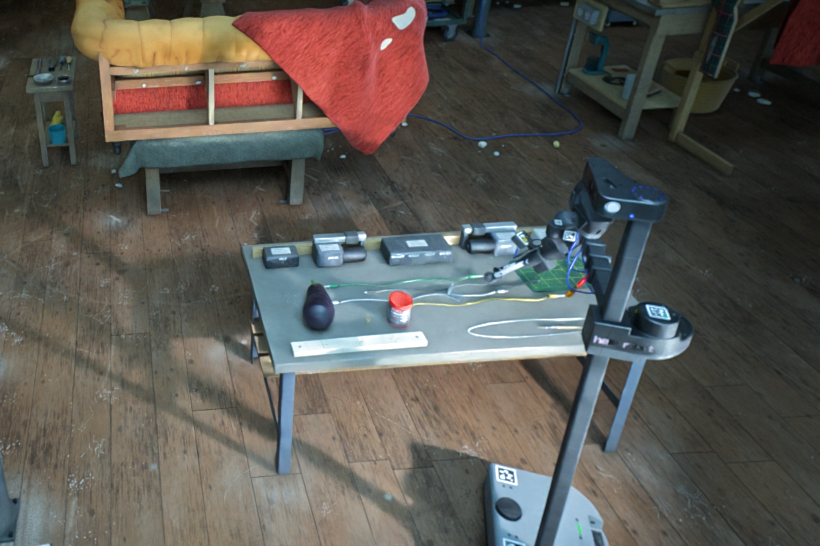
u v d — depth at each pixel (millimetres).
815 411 2944
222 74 3926
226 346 3255
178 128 3853
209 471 2712
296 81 3669
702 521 2550
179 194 4362
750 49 6065
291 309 2620
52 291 3613
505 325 2537
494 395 3002
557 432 2848
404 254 2798
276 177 4508
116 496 2635
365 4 4000
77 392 3050
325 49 3616
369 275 2778
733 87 5461
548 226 2267
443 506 2585
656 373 3102
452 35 6417
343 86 3732
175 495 2632
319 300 2487
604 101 4988
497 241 2836
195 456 2768
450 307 2618
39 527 2546
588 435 2838
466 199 4249
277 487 2652
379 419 2902
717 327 3334
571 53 5298
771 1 4065
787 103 5216
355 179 4466
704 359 3171
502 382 3060
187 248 3891
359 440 2818
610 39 6358
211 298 3537
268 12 3634
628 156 4640
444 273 2782
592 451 2778
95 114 5346
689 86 4617
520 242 2350
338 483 2663
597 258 2093
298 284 2739
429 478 2678
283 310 2616
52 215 4198
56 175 4591
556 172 4489
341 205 4219
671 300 3487
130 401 3001
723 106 5202
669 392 3017
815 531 2529
